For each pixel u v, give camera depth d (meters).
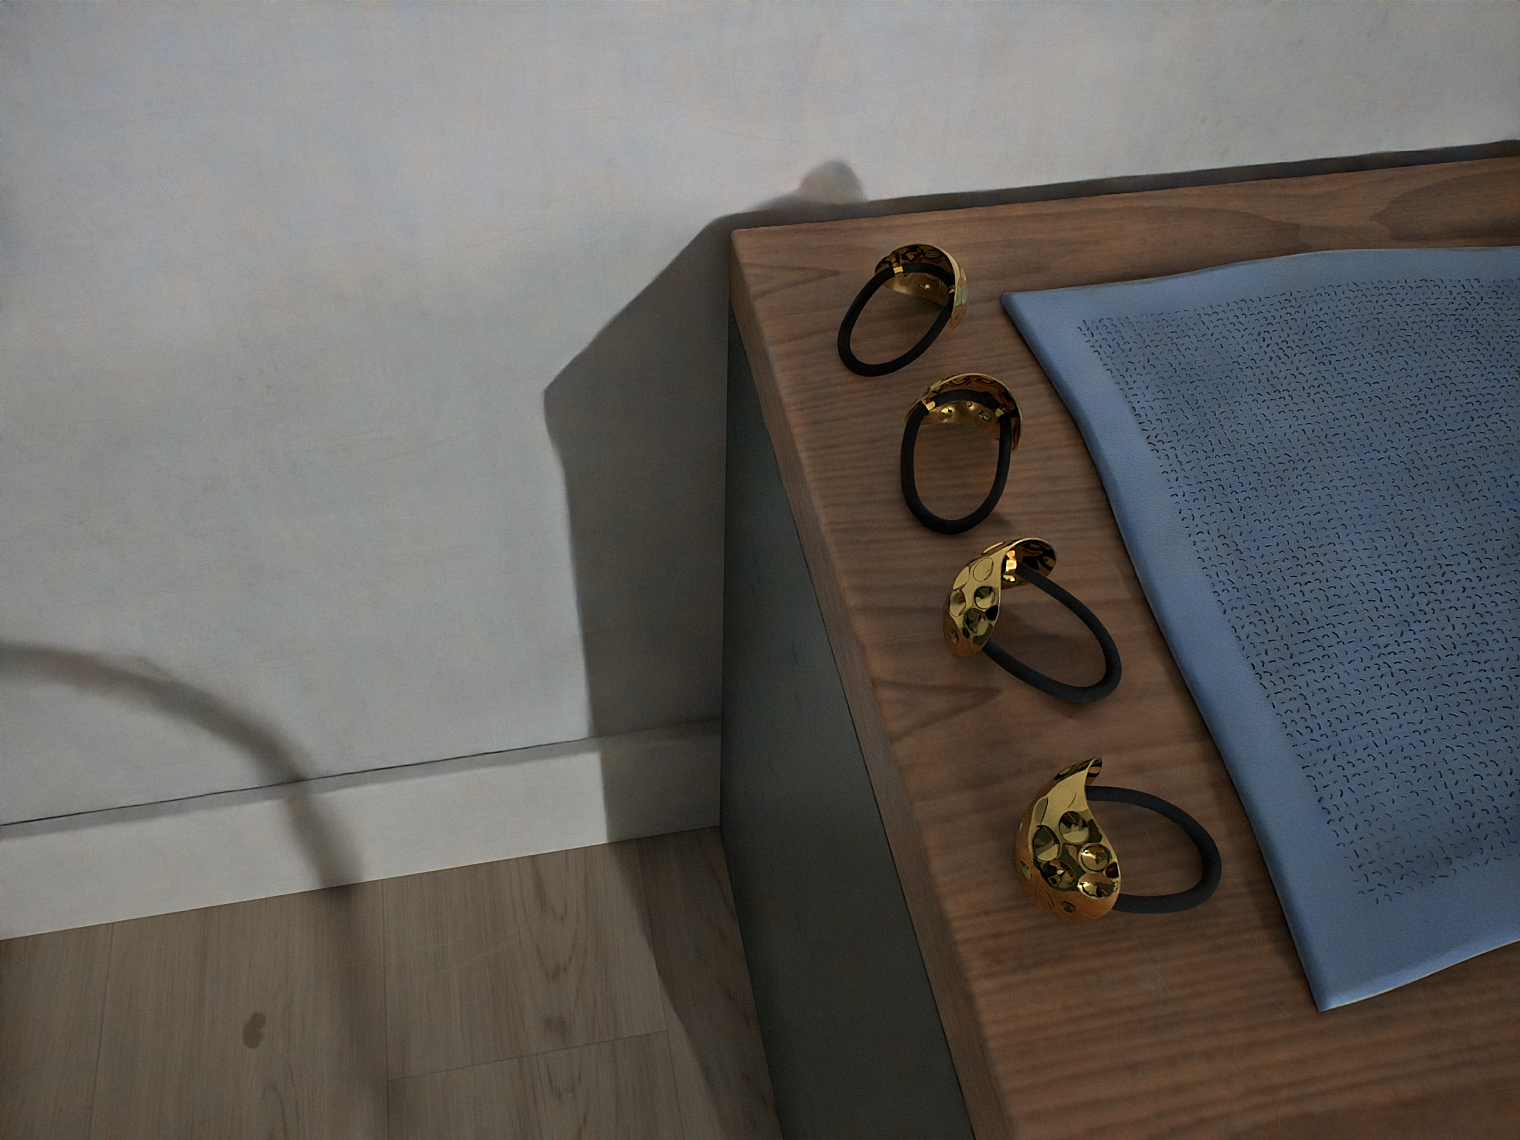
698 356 0.660
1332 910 0.379
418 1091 0.856
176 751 0.816
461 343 0.626
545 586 0.767
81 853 0.853
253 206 0.553
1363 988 0.364
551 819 0.932
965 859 0.392
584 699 0.857
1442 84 0.624
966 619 0.423
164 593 0.712
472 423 0.664
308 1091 0.854
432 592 0.752
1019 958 0.373
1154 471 0.491
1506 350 0.542
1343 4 0.581
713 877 0.959
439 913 0.935
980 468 0.496
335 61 0.514
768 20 0.535
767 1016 0.837
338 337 0.610
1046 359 0.528
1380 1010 0.366
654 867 0.962
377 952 0.915
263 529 0.691
